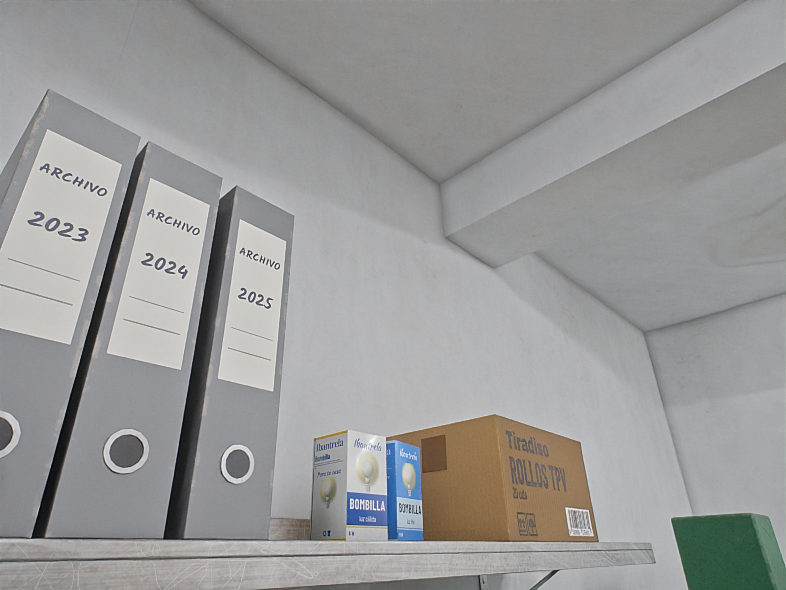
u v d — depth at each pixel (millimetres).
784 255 1837
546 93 1168
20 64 686
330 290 977
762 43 934
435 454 785
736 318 2206
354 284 1033
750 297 2138
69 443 327
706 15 1005
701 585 1176
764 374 2072
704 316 2297
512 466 729
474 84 1141
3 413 306
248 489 405
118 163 417
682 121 1014
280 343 477
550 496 784
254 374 444
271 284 492
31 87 687
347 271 1031
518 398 1364
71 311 354
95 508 326
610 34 1038
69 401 359
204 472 384
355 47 1052
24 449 309
